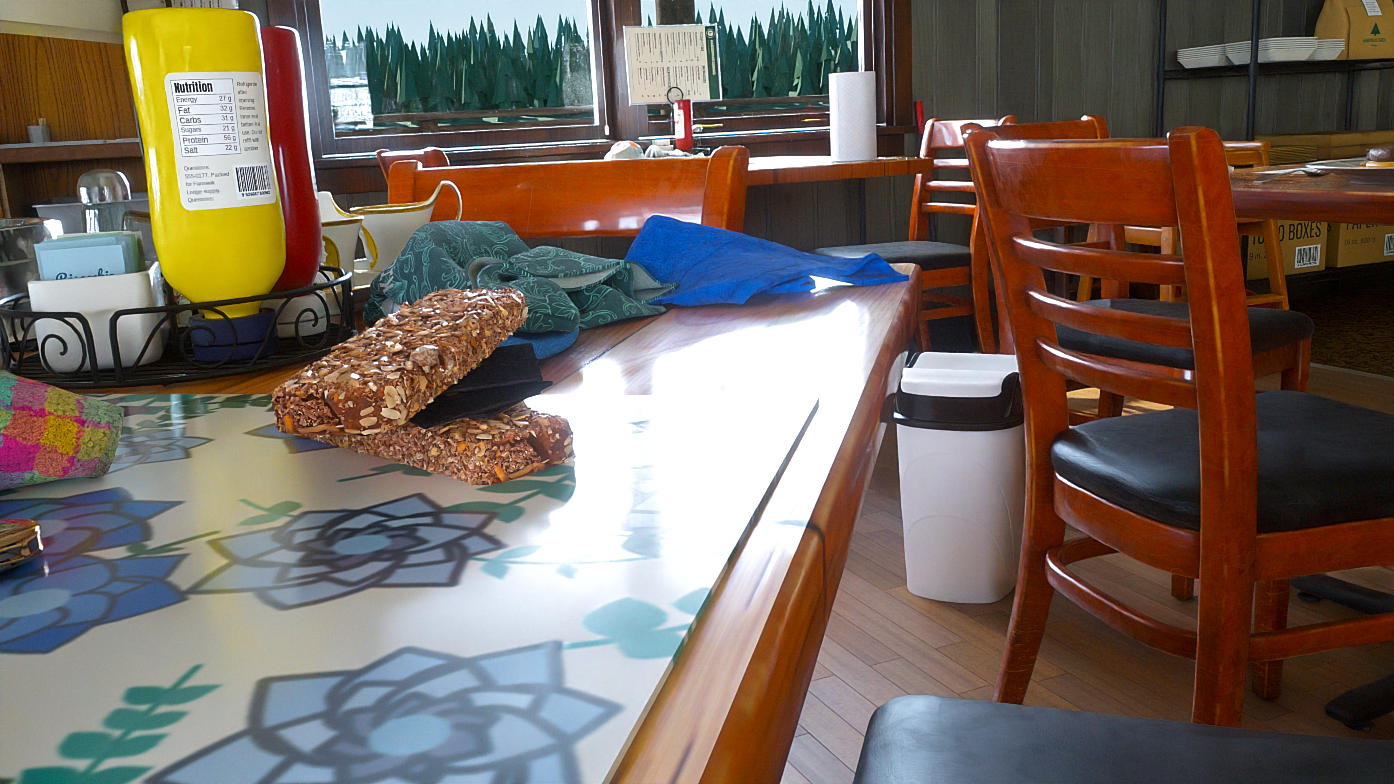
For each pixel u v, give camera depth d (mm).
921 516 2188
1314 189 1531
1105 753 761
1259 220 3627
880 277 891
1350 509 1292
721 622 304
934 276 3533
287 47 709
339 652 292
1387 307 4899
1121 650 1974
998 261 1531
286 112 713
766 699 275
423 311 491
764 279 818
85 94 3214
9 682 285
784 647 301
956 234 4441
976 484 2130
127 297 662
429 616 311
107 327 661
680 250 891
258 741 250
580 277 784
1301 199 1538
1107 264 1273
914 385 2136
